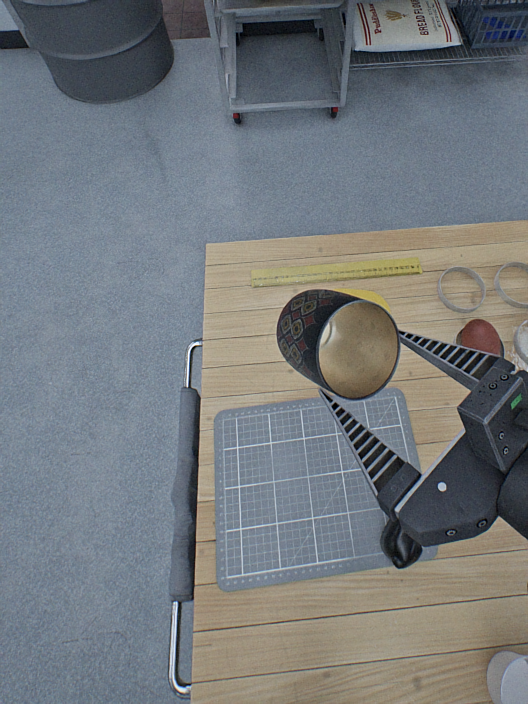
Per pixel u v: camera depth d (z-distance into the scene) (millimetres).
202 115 2306
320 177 2103
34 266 1864
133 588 1325
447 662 587
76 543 1381
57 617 1291
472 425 298
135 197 2043
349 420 396
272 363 785
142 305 1777
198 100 2361
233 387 764
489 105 2345
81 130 2252
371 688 574
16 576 1339
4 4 2355
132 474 1476
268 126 2267
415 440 722
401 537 610
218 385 766
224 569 635
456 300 845
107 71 2201
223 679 579
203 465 704
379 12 2325
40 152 2178
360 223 1973
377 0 2524
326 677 580
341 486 687
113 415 1569
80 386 1619
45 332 1721
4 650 1255
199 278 1837
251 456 708
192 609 1301
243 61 2519
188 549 719
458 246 906
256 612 613
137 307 1773
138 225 1967
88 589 1324
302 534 656
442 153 2178
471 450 345
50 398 1597
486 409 293
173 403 1589
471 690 573
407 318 826
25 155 2168
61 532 1395
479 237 915
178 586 683
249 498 679
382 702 568
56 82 2401
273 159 2158
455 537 317
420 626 605
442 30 2280
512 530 661
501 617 610
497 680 541
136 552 1369
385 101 2359
